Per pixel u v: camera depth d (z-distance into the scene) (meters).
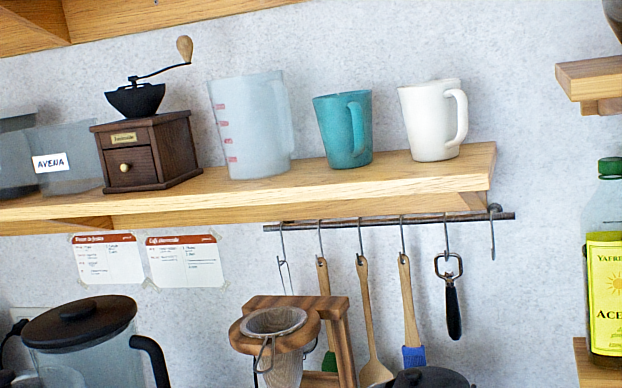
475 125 0.891
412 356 0.949
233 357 1.141
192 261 1.112
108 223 1.106
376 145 0.946
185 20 0.967
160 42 1.017
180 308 1.150
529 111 0.862
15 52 1.087
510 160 0.888
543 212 0.893
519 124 0.871
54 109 1.122
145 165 0.889
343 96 0.796
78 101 1.101
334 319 0.837
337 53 0.928
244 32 0.966
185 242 1.106
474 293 0.959
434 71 0.889
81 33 1.033
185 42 0.865
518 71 0.853
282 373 0.803
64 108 1.114
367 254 0.999
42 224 1.173
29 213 0.915
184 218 1.066
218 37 0.982
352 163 0.827
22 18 0.949
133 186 0.901
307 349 0.999
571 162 0.863
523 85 0.856
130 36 1.032
